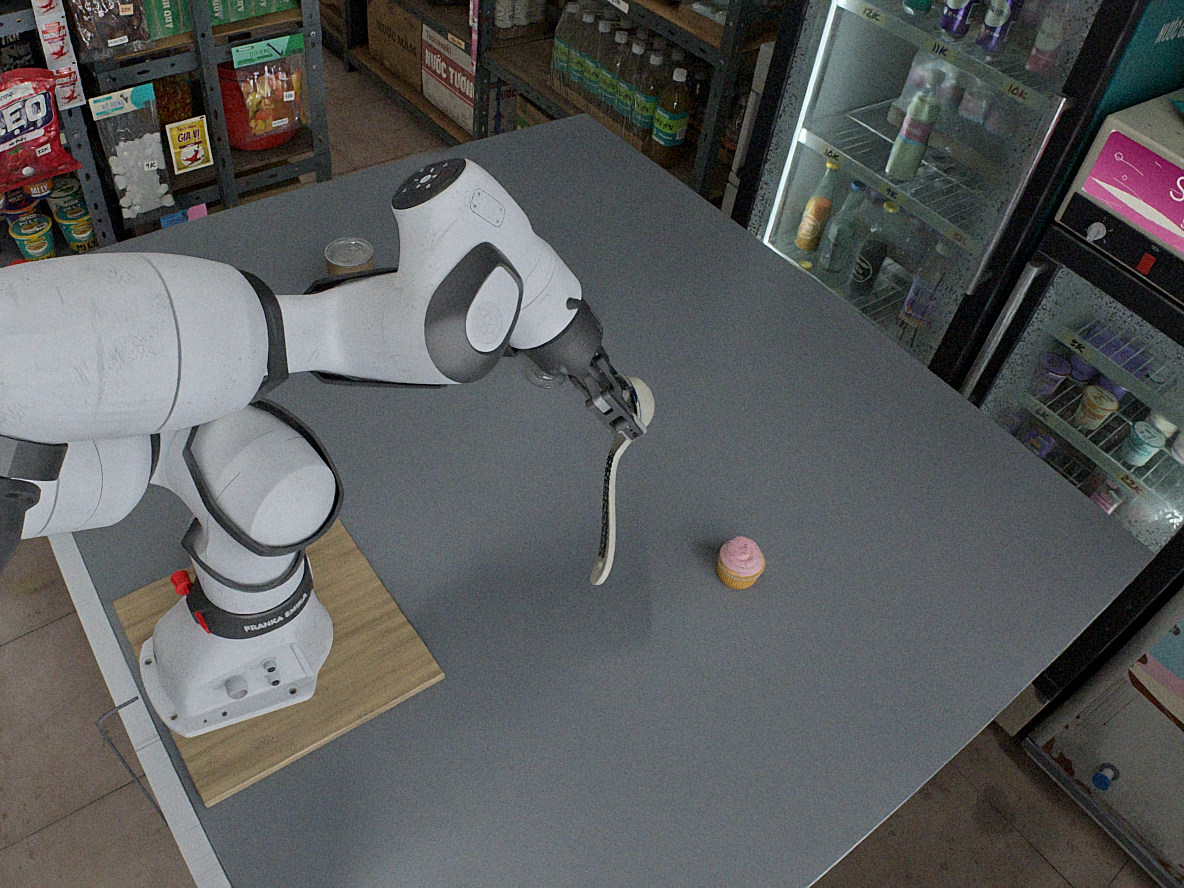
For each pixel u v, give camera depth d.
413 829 0.915
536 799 0.952
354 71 3.784
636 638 1.103
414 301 0.677
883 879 1.706
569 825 0.936
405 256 0.691
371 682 1.012
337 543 1.137
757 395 1.425
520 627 1.096
